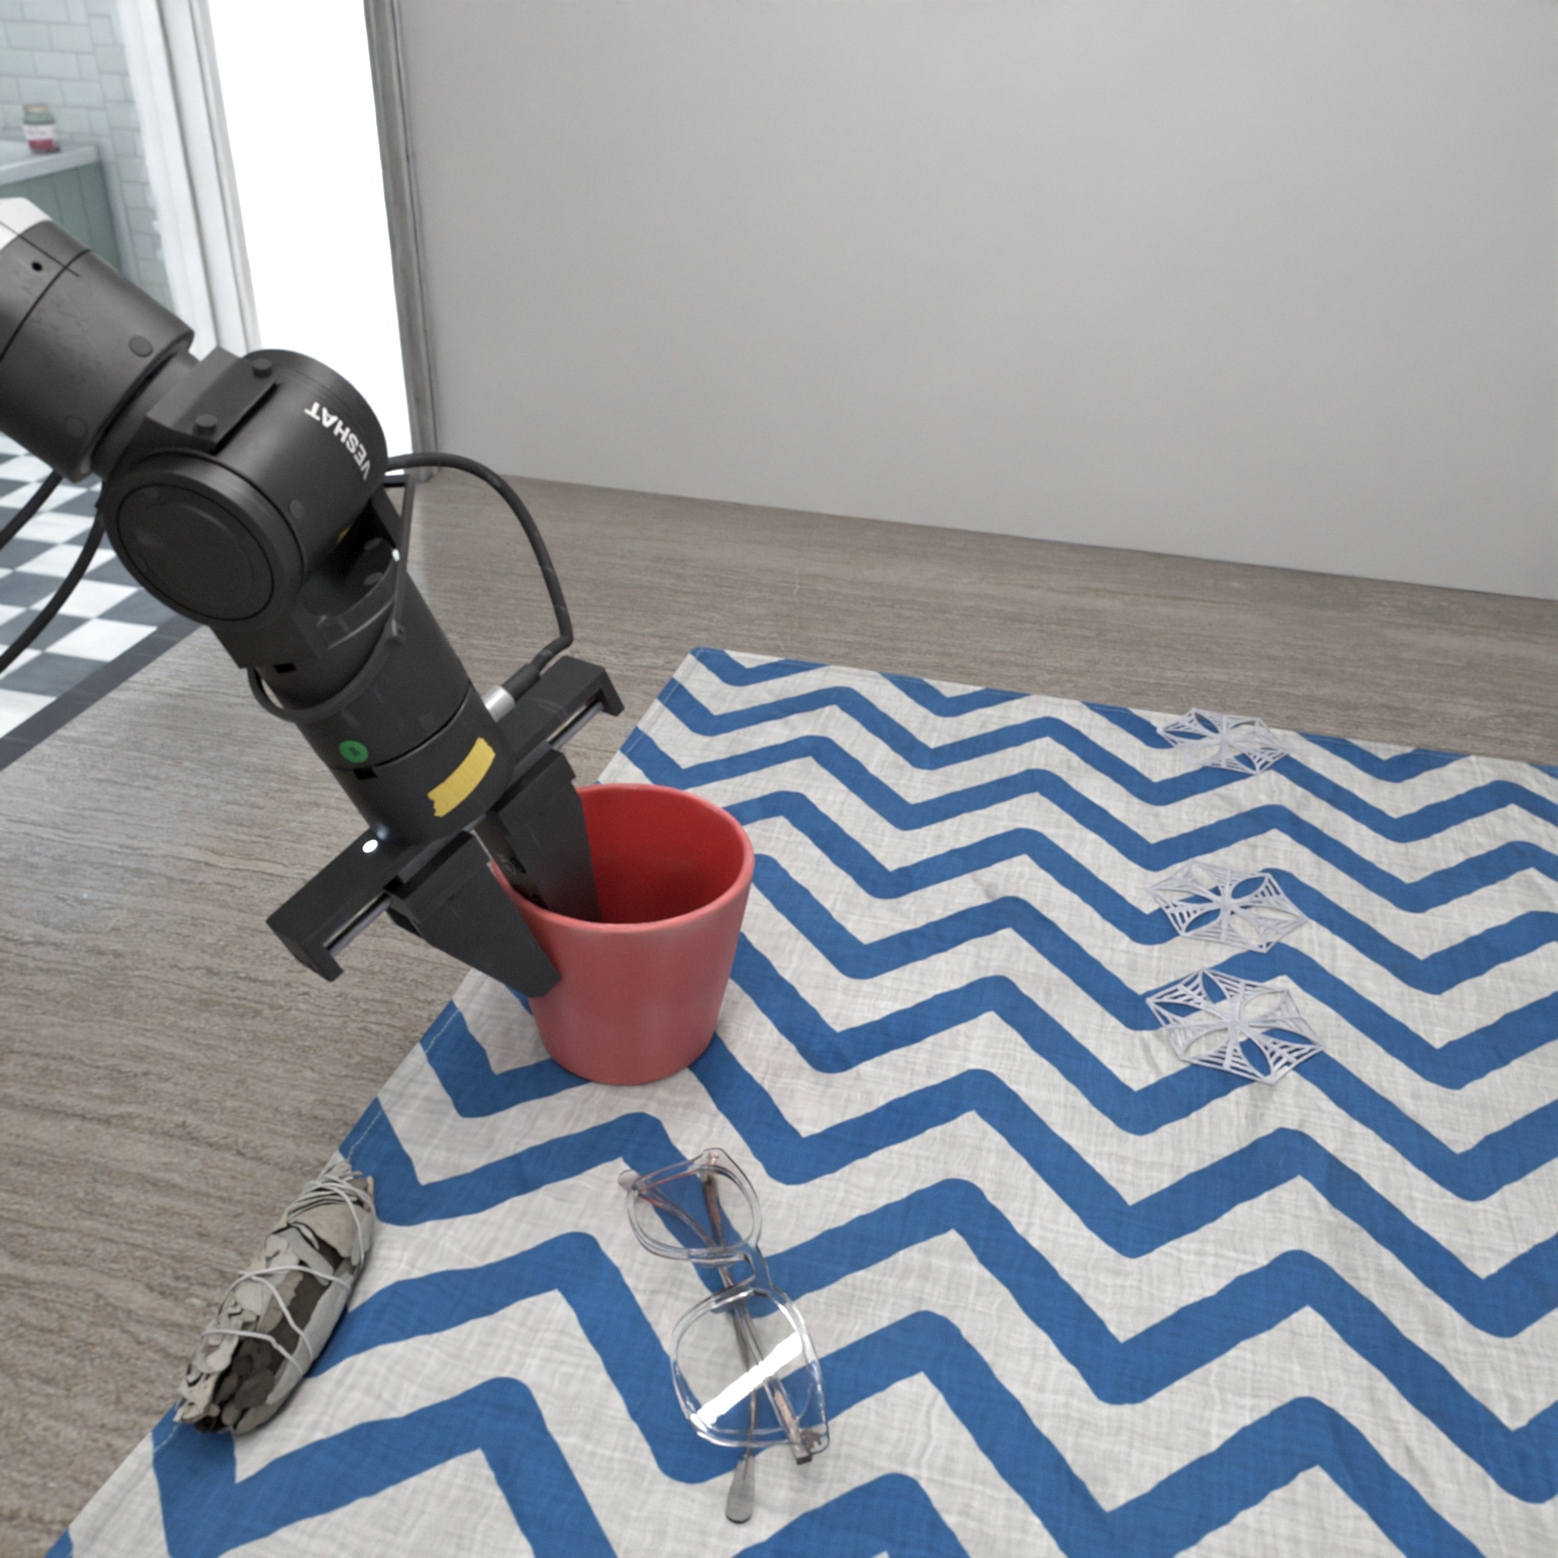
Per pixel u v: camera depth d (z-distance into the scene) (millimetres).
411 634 469
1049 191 1021
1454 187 959
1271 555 1113
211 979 673
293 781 820
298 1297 489
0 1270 532
